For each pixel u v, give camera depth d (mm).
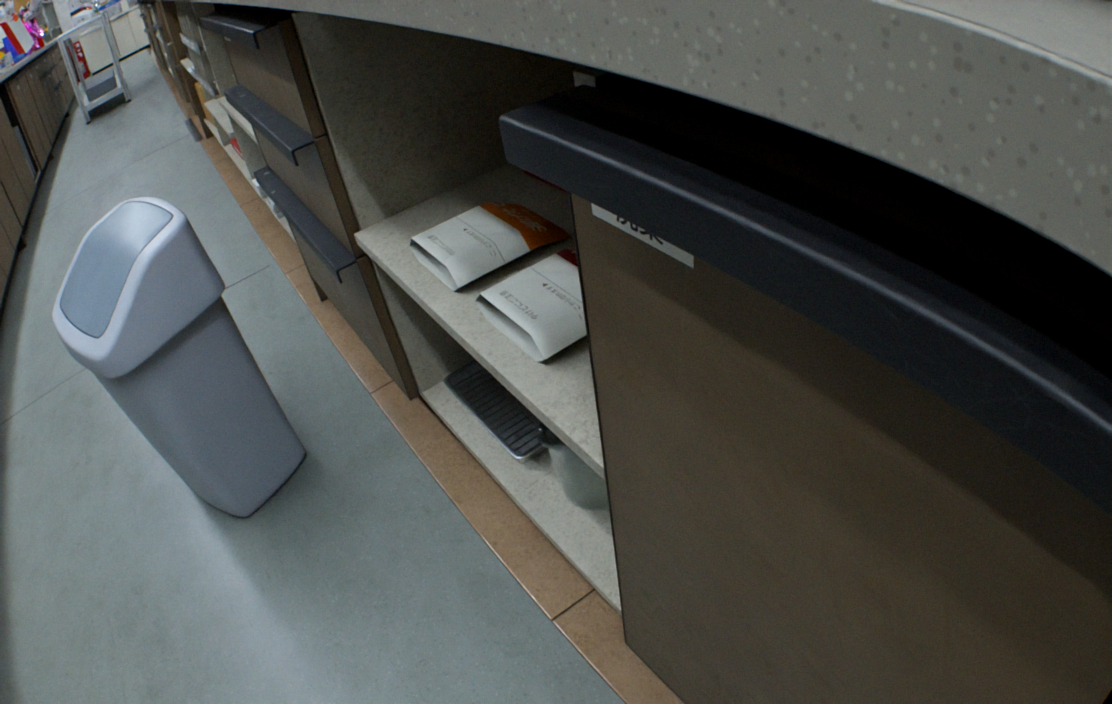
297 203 1075
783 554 327
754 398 287
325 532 985
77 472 1145
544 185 882
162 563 954
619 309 351
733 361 287
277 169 1153
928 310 149
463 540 948
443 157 885
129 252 773
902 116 126
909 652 263
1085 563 153
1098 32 106
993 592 200
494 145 926
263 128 870
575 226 346
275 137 816
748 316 263
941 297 152
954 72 109
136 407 815
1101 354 124
